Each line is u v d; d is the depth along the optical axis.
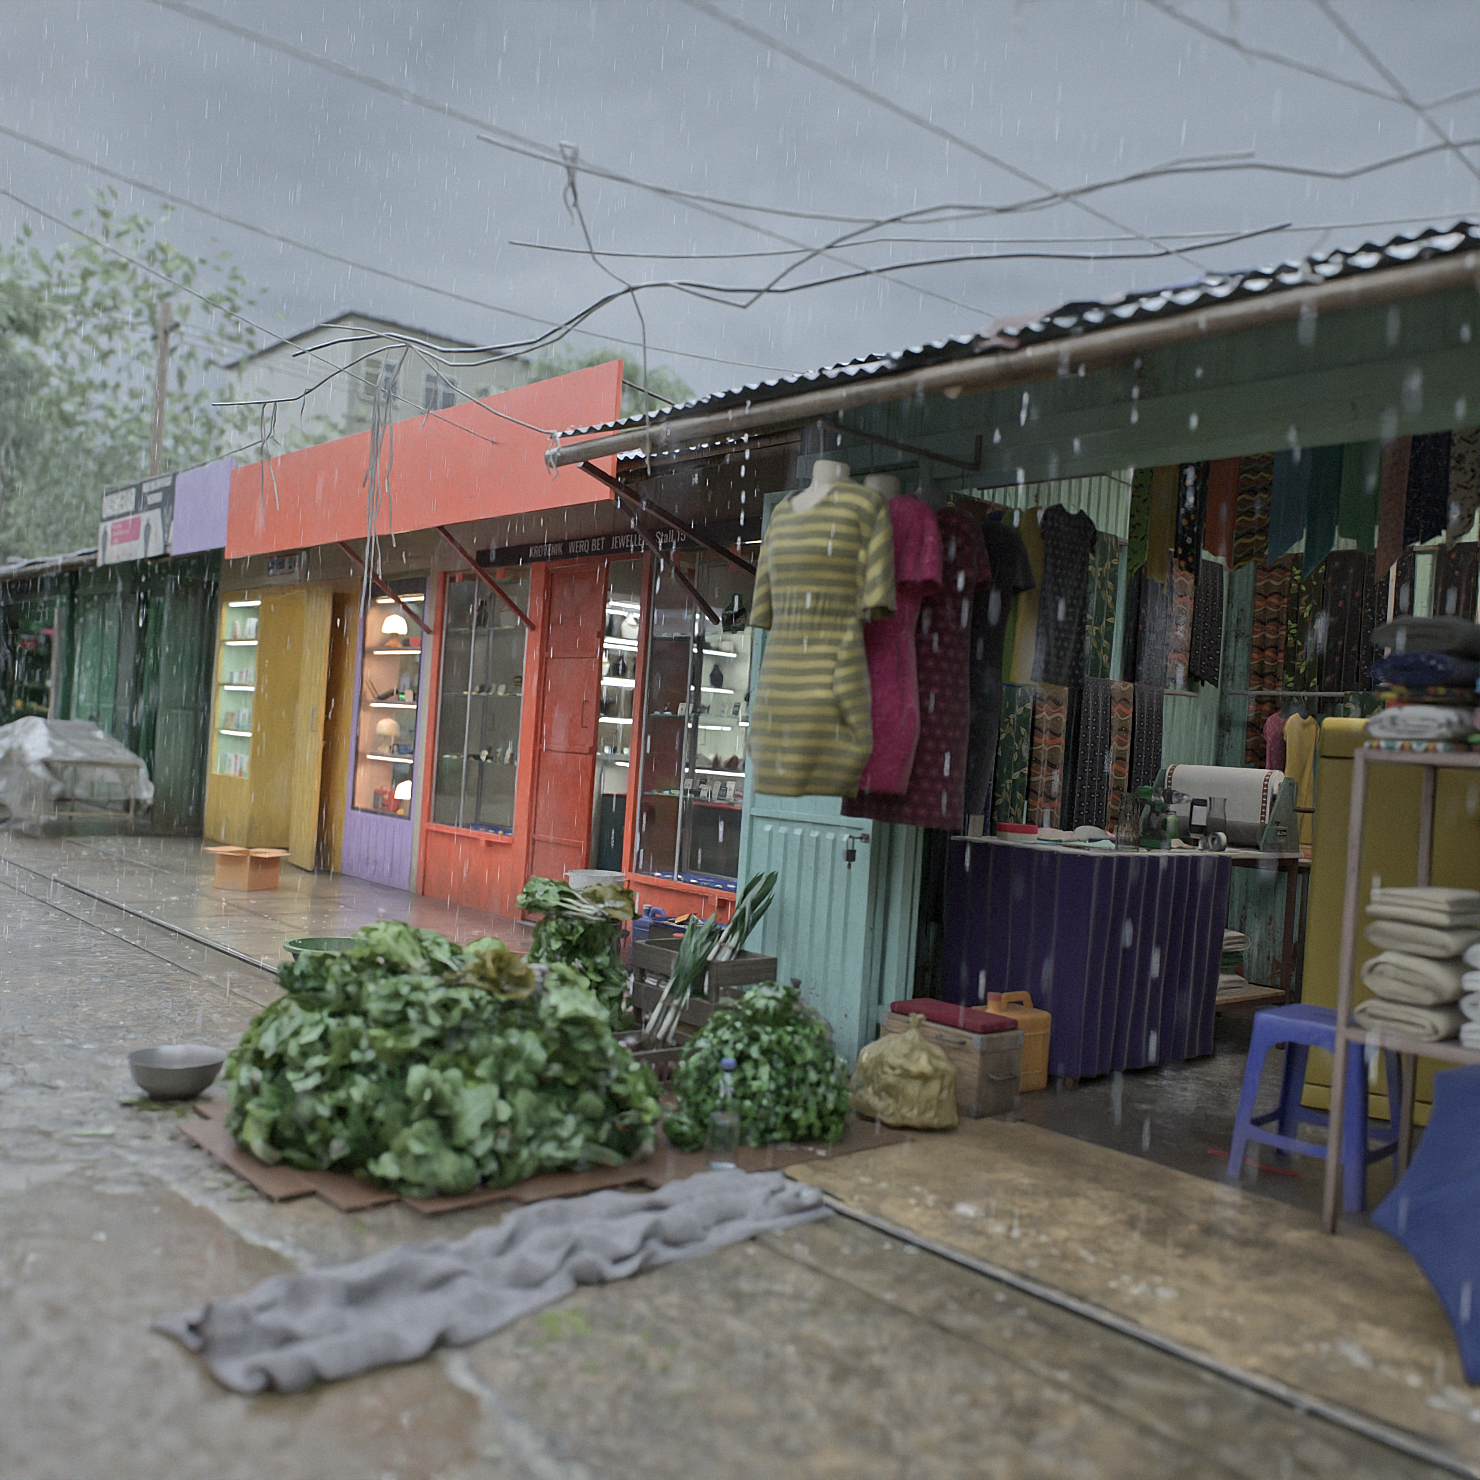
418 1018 3.287
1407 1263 3.112
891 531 3.787
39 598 16.077
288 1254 2.772
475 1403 2.217
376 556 9.340
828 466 3.890
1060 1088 4.583
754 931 4.874
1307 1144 3.572
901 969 4.537
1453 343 3.292
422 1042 3.280
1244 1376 2.480
